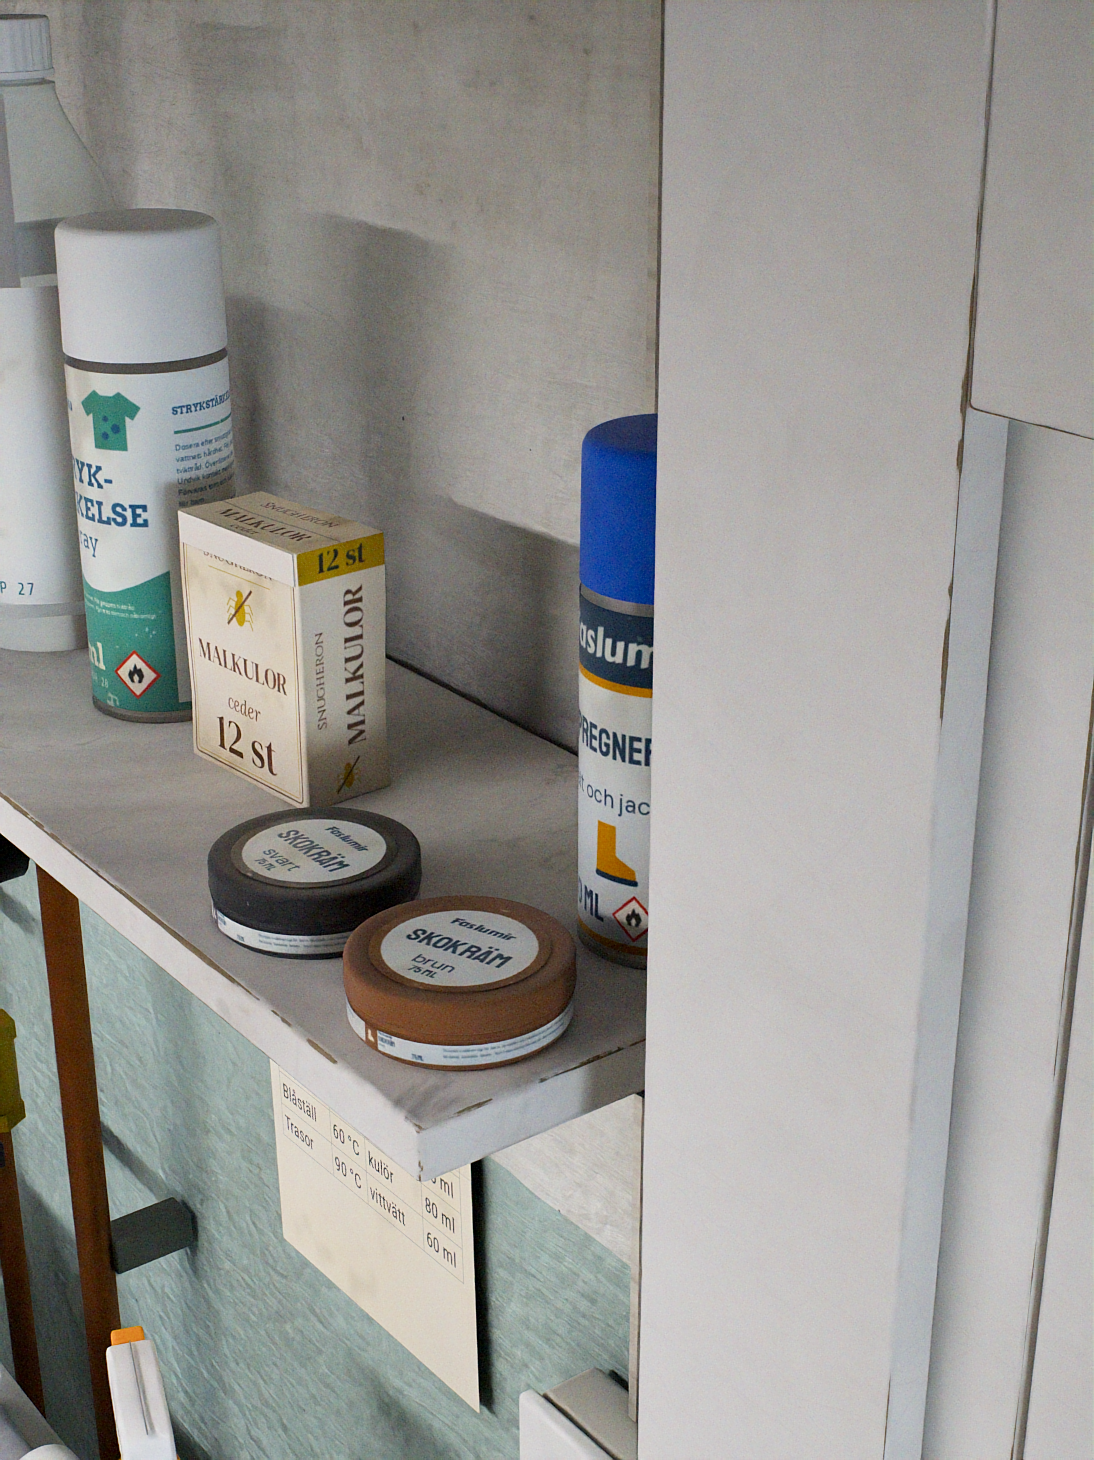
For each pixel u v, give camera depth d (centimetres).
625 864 67.0
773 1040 53.2
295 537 77.2
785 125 45.4
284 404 98.0
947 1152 51.4
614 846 67.1
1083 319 40.6
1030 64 40.1
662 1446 61.8
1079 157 39.7
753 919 52.7
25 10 110.3
